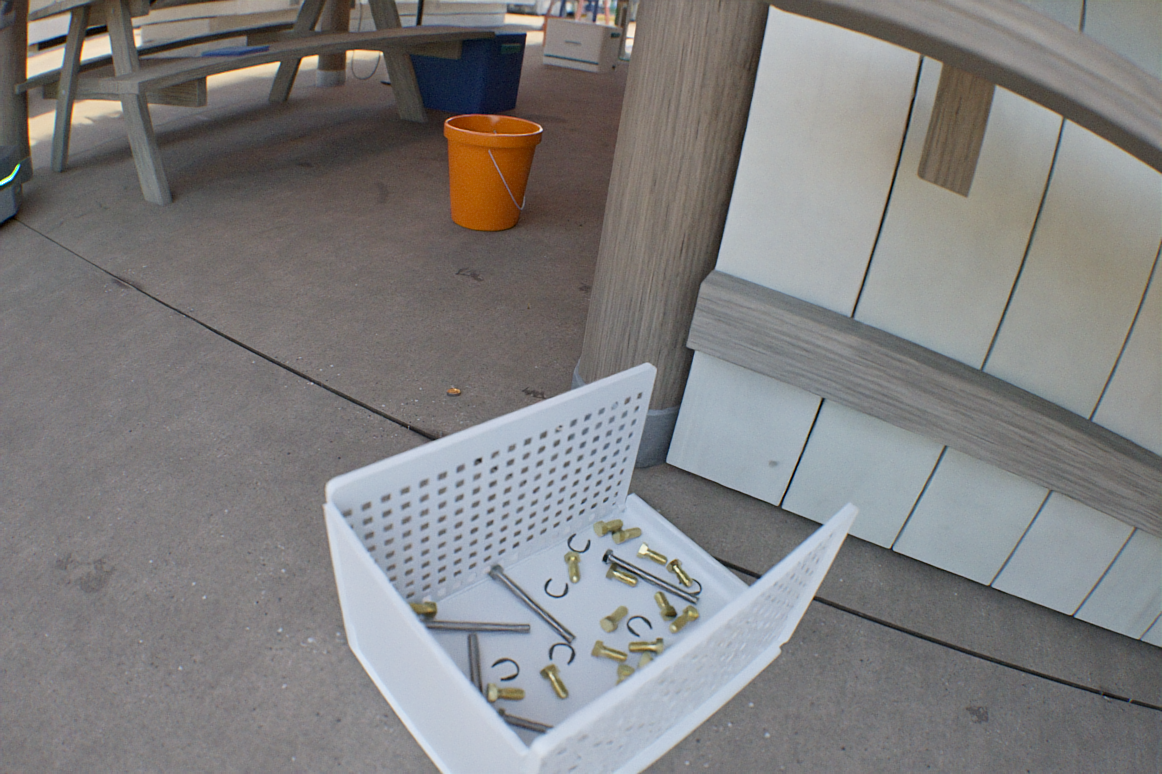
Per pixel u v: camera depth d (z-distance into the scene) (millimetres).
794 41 669
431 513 675
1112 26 456
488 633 737
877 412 768
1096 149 541
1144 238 548
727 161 797
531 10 14316
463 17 8923
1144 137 233
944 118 558
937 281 719
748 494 984
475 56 2884
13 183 1531
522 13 14556
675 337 923
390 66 2767
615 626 754
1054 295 646
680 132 769
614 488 900
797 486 936
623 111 819
